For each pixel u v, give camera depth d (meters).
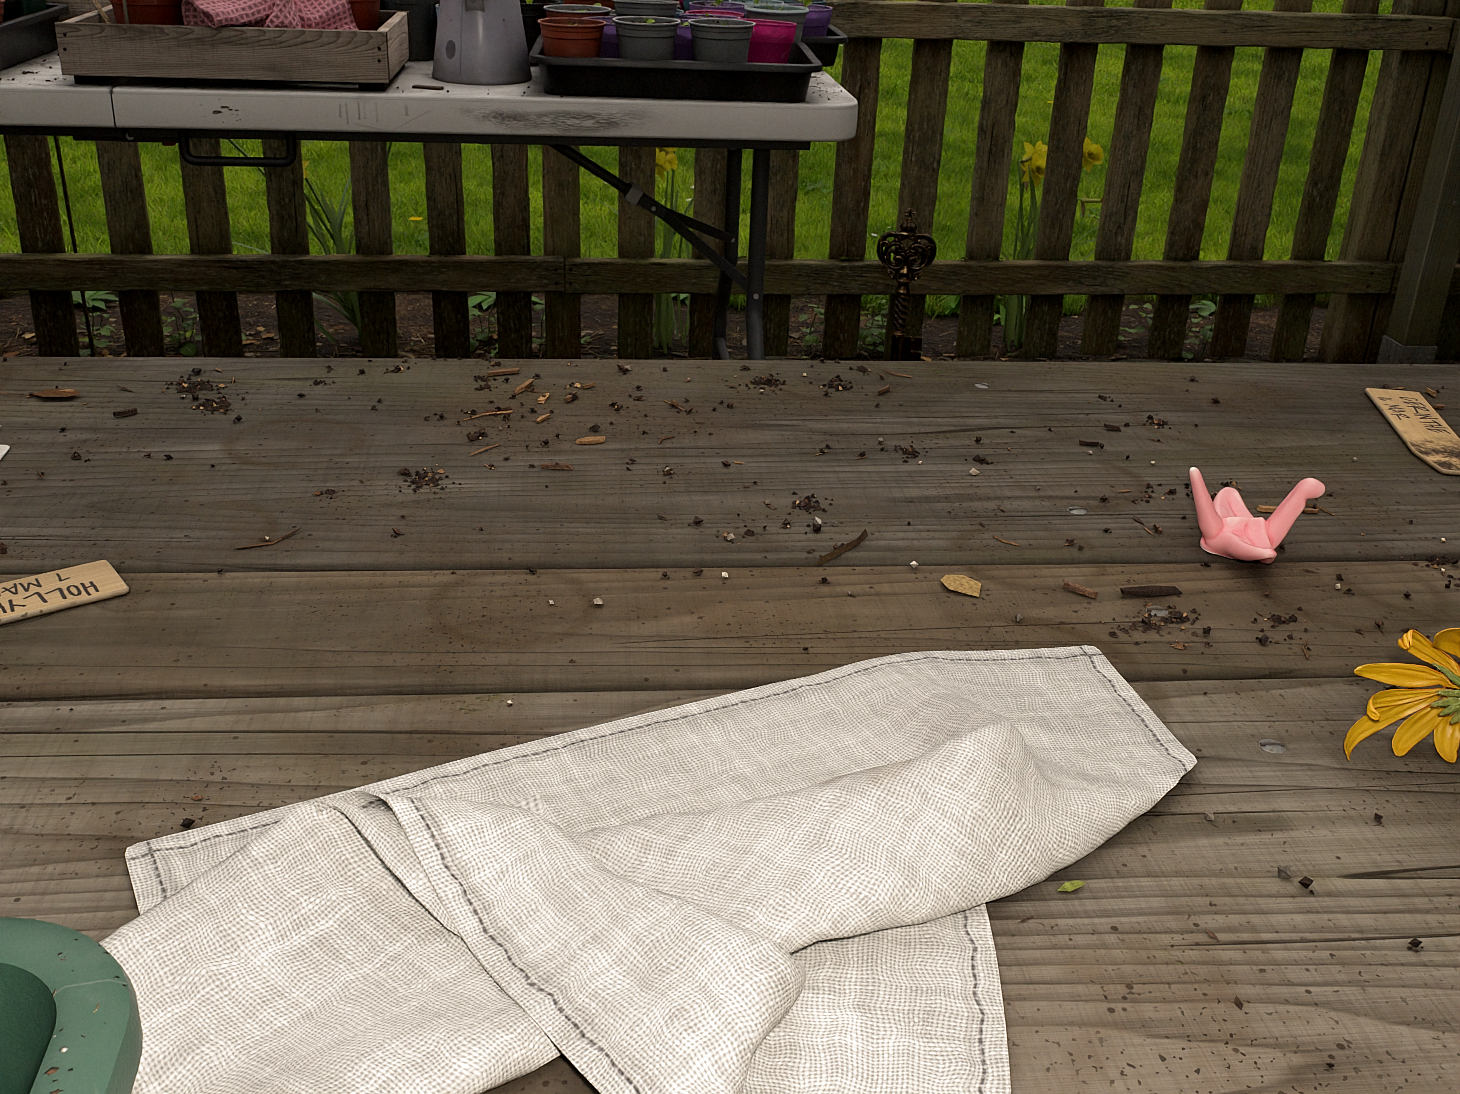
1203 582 0.514
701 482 0.577
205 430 0.607
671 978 0.299
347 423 0.620
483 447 0.602
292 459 0.583
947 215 4.575
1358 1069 0.307
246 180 4.580
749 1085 0.295
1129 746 0.414
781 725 0.417
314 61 1.753
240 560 0.502
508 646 0.455
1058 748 0.412
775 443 0.618
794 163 3.002
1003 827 0.352
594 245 4.020
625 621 0.472
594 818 0.374
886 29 2.872
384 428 0.617
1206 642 0.472
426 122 1.791
